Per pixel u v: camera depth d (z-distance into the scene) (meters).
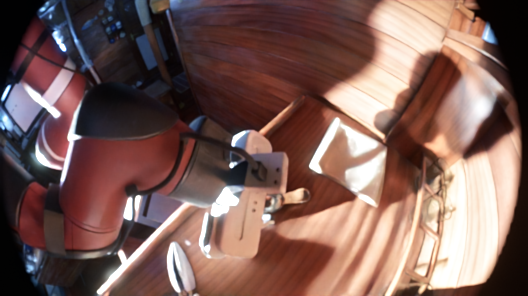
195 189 0.144
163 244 0.244
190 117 1.731
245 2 0.362
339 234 0.252
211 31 0.552
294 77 0.482
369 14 0.198
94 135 0.073
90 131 0.070
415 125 0.266
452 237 0.113
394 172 0.318
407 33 0.164
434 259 0.124
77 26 0.705
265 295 0.196
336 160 0.343
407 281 0.155
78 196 0.065
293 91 0.528
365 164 0.333
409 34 0.162
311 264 0.225
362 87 0.343
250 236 0.201
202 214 0.286
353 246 0.234
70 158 0.064
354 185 0.303
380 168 0.322
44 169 0.888
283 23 0.357
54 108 0.105
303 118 0.428
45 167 0.913
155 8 0.411
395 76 0.255
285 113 0.397
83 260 0.442
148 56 2.251
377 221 0.255
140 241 0.561
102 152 0.080
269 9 0.343
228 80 0.740
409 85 0.239
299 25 0.334
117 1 1.017
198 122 0.175
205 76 0.860
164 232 0.236
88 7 0.653
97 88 0.077
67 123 0.148
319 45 0.345
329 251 0.236
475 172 0.108
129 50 1.844
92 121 0.071
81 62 1.672
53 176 1.099
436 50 0.132
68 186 0.061
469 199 0.106
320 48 0.349
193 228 0.268
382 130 0.373
